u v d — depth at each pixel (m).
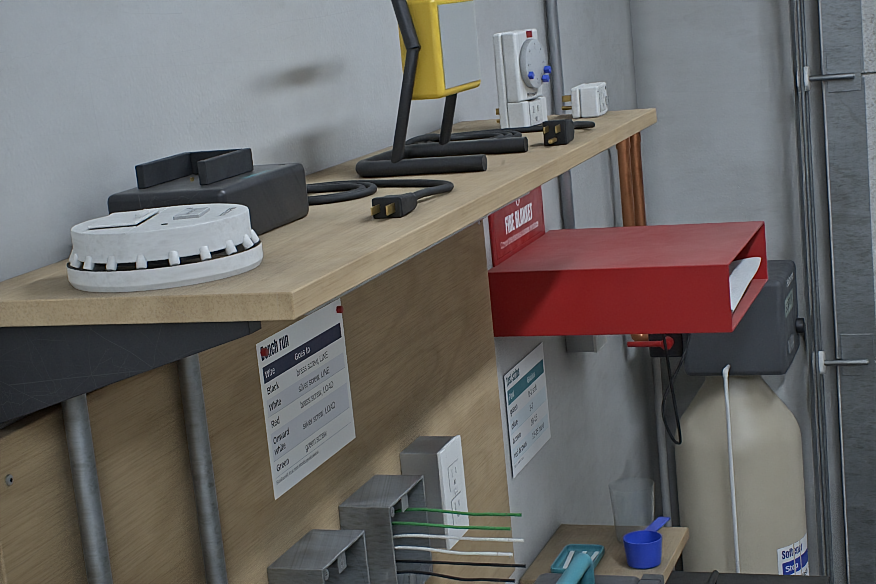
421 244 1.177
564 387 2.508
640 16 3.017
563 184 2.495
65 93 1.202
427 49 1.488
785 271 2.776
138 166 1.197
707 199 3.049
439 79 1.492
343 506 1.611
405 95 1.491
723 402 2.807
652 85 3.037
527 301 2.131
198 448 1.305
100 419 1.199
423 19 1.483
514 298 2.136
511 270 2.138
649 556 2.233
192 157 1.264
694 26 2.987
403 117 1.496
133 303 1.002
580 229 2.425
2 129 1.126
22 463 1.104
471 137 1.796
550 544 2.375
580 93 1.924
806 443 3.087
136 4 1.304
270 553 1.465
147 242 1.017
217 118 1.432
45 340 1.049
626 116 1.899
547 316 2.126
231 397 1.401
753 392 2.810
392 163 1.509
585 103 1.925
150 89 1.322
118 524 1.219
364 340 1.690
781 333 2.714
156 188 1.194
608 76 2.840
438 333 1.908
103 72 1.254
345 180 1.523
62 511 1.149
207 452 1.310
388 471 1.745
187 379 1.294
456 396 1.963
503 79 1.862
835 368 3.037
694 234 2.279
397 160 1.508
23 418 1.132
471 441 2.013
